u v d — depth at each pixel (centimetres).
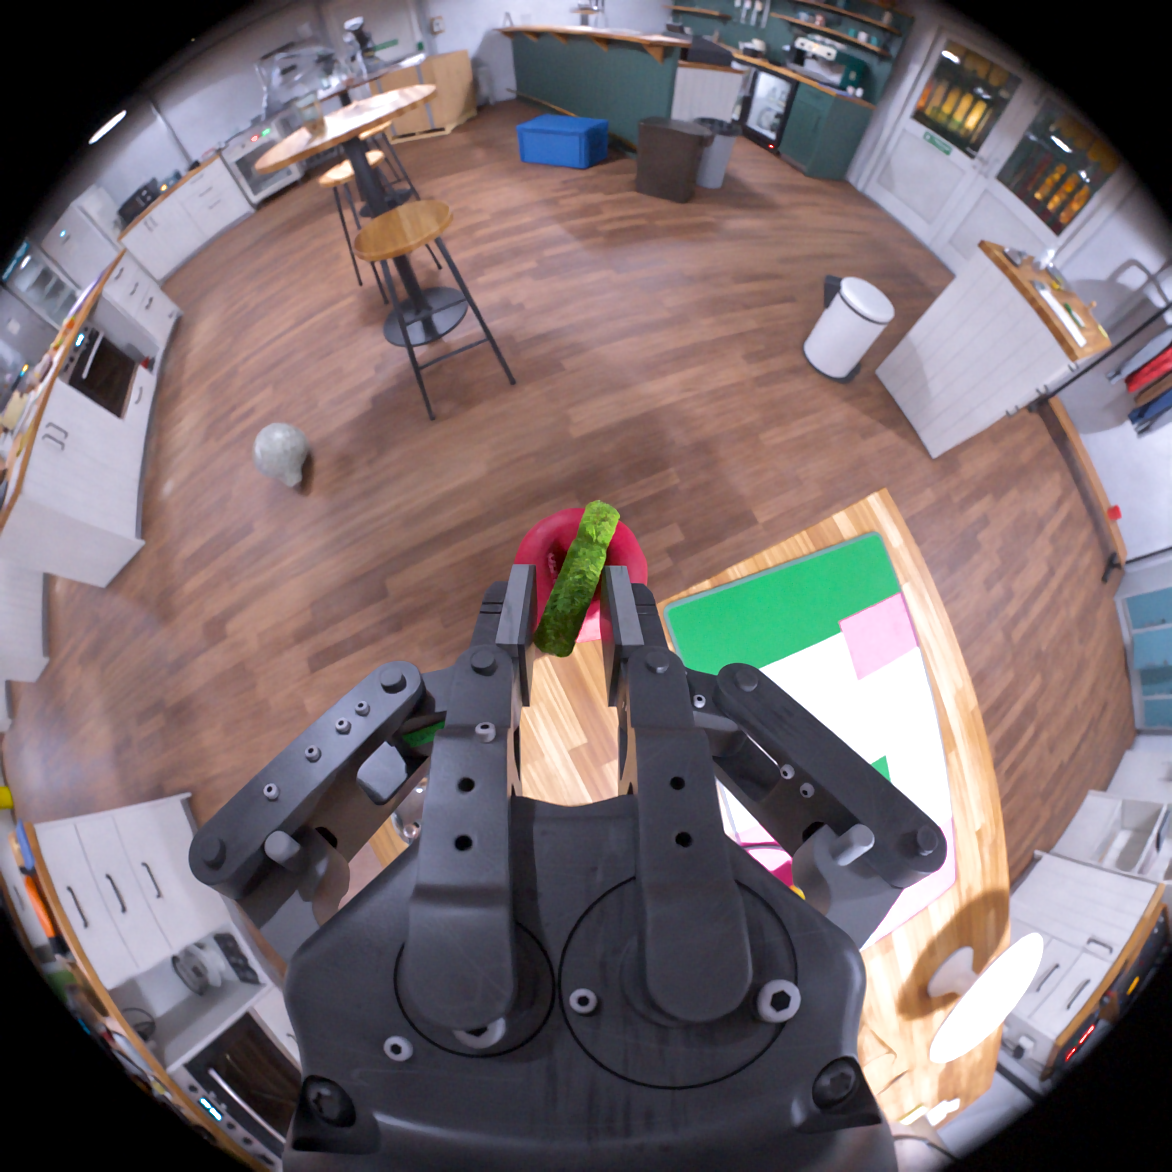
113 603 127.7
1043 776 114.9
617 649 8.8
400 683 7.1
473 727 6.5
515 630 8.9
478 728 5.8
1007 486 146.8
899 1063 23.3
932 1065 21.4
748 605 39.3
